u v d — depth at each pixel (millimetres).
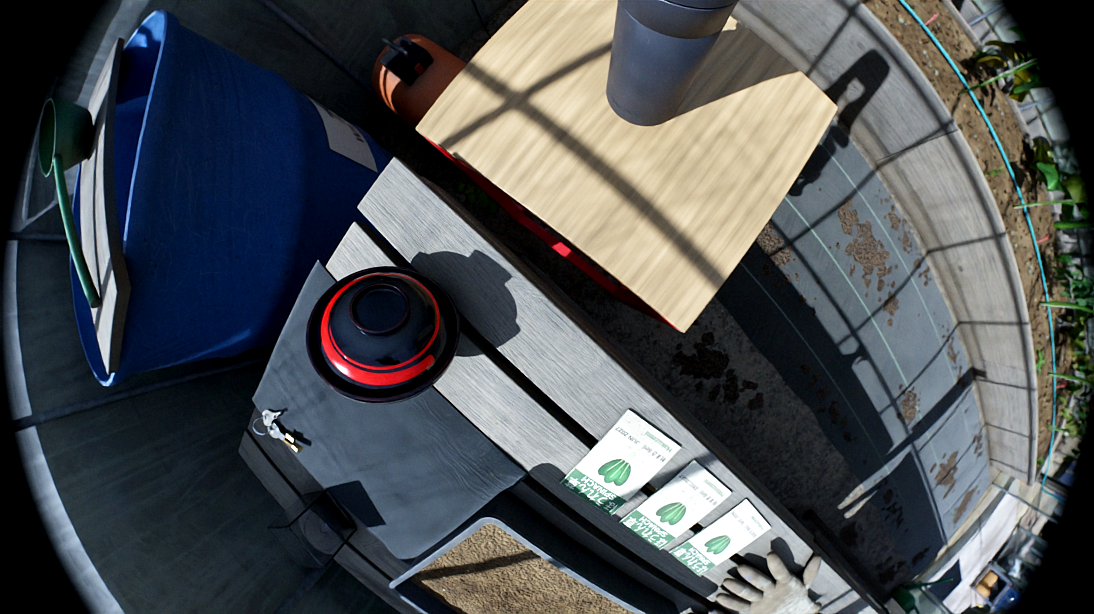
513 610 281
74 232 105
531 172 322
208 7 269
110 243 124
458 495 295
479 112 319
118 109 188
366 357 189
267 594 301
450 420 297
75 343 214
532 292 275
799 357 928
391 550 326
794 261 893
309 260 402
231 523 343
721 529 280
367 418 308
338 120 460
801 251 888
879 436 915
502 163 324
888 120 630
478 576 276
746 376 959
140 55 157
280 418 327
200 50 169
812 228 874
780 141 287
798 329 918
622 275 325
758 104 284
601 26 292
